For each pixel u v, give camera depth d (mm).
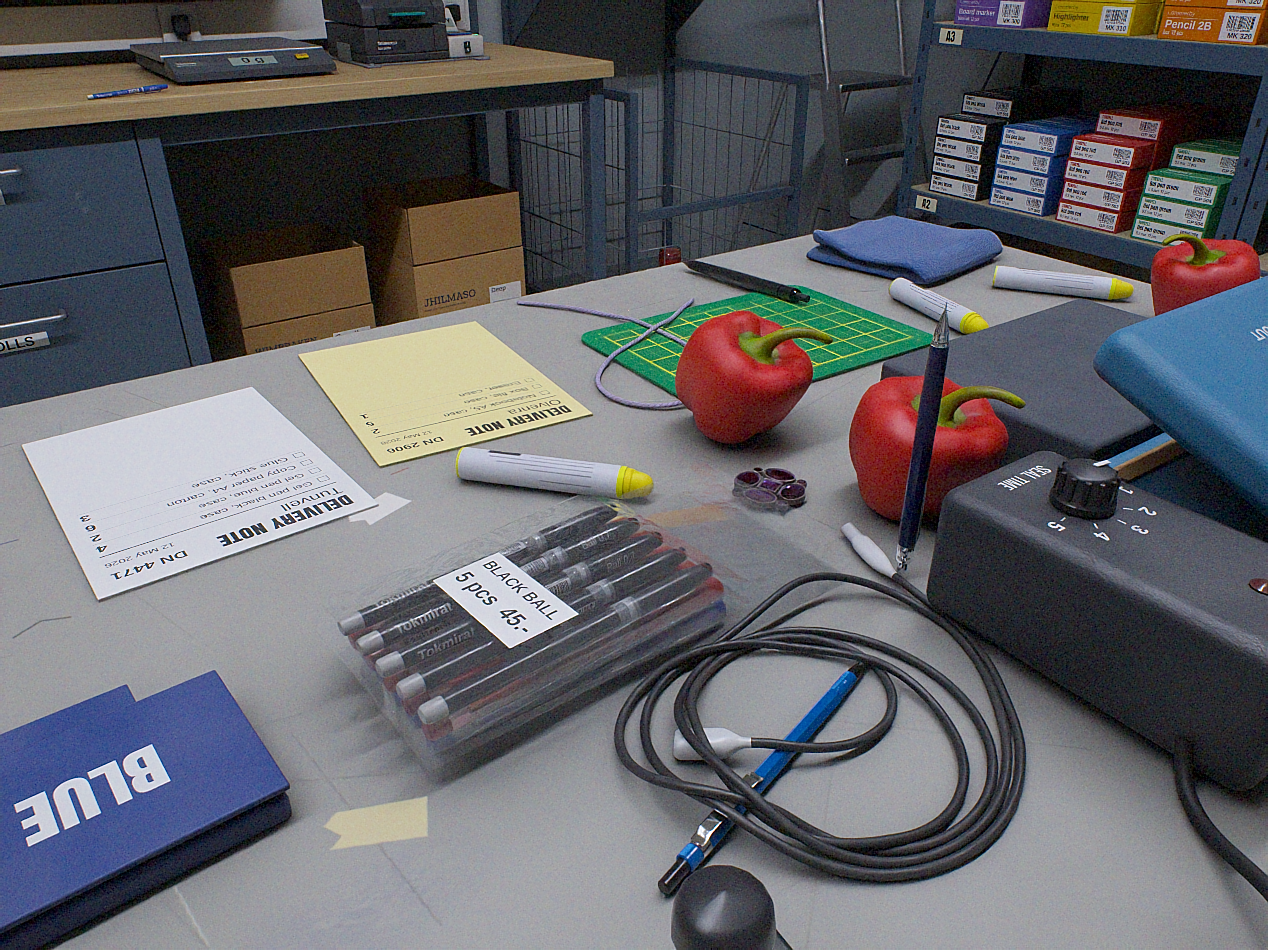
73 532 520
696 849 330
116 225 1793
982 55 2861
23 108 1618
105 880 311
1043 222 2315
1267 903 320
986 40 2302
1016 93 2506
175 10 2205
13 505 550
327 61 1998
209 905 321
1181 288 744
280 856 338
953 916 316
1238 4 1878
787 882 328
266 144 2515
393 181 2749
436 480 574
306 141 2569
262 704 405
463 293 2446
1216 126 2275
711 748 360
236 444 611
